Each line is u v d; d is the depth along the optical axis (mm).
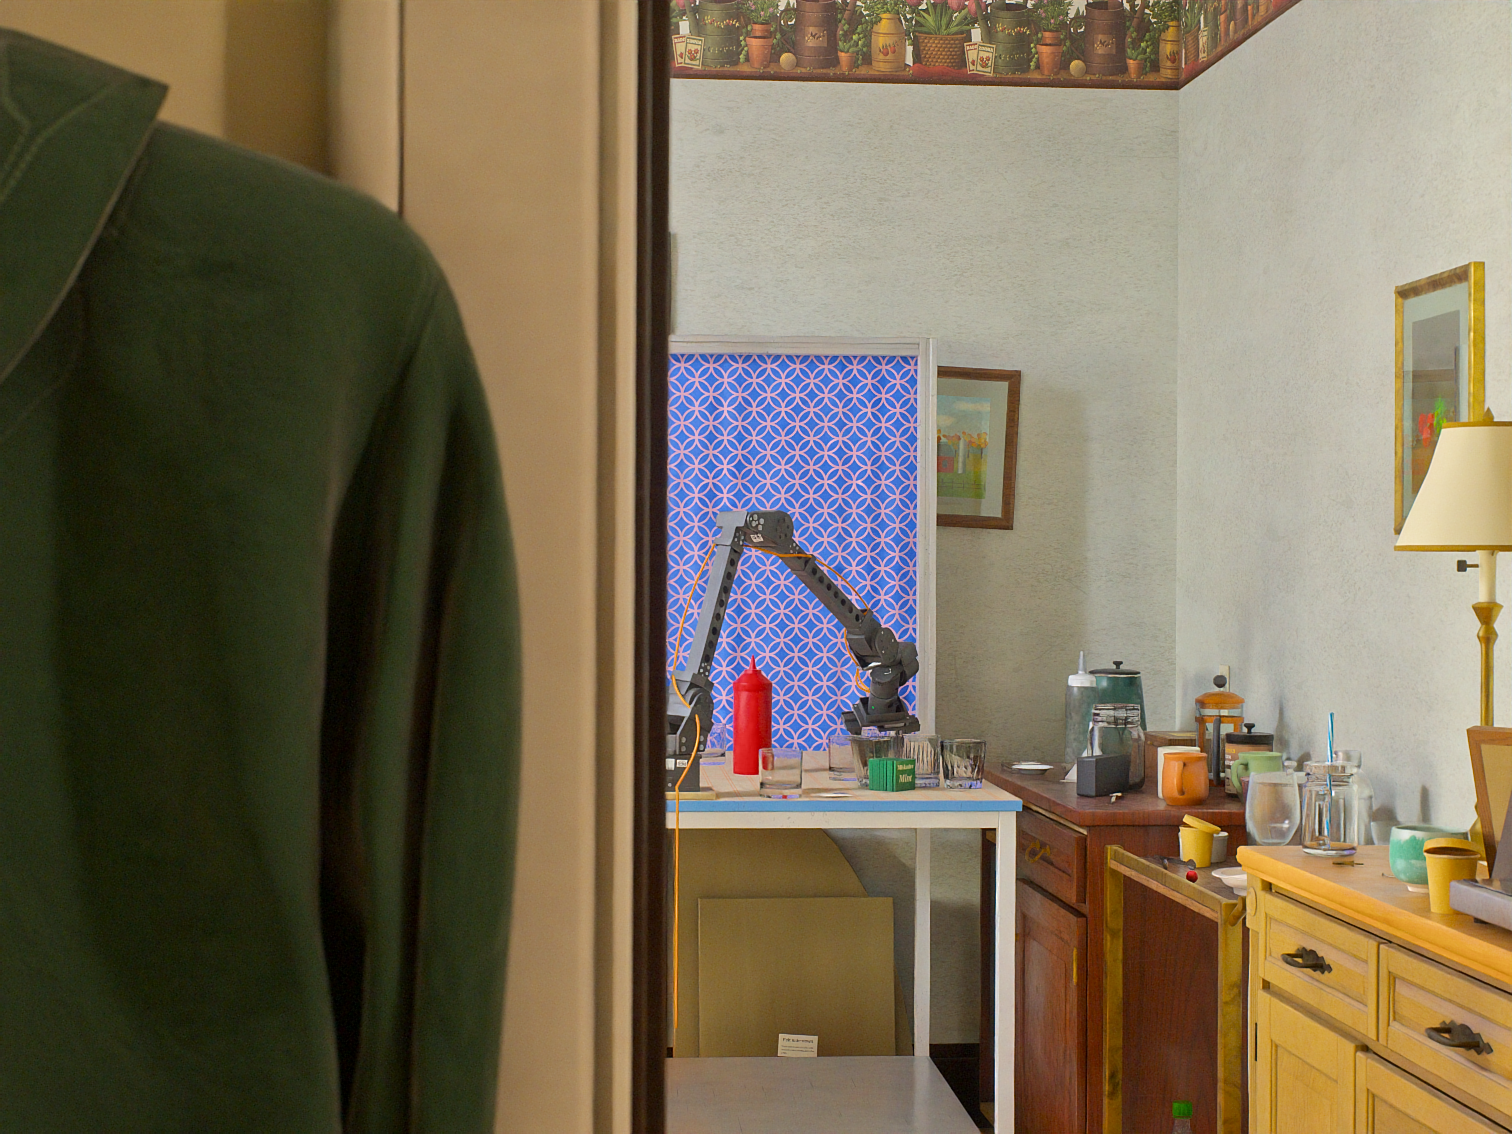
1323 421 4782
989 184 5823
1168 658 5862
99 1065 803
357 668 818
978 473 5805
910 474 5567
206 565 786
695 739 4407
